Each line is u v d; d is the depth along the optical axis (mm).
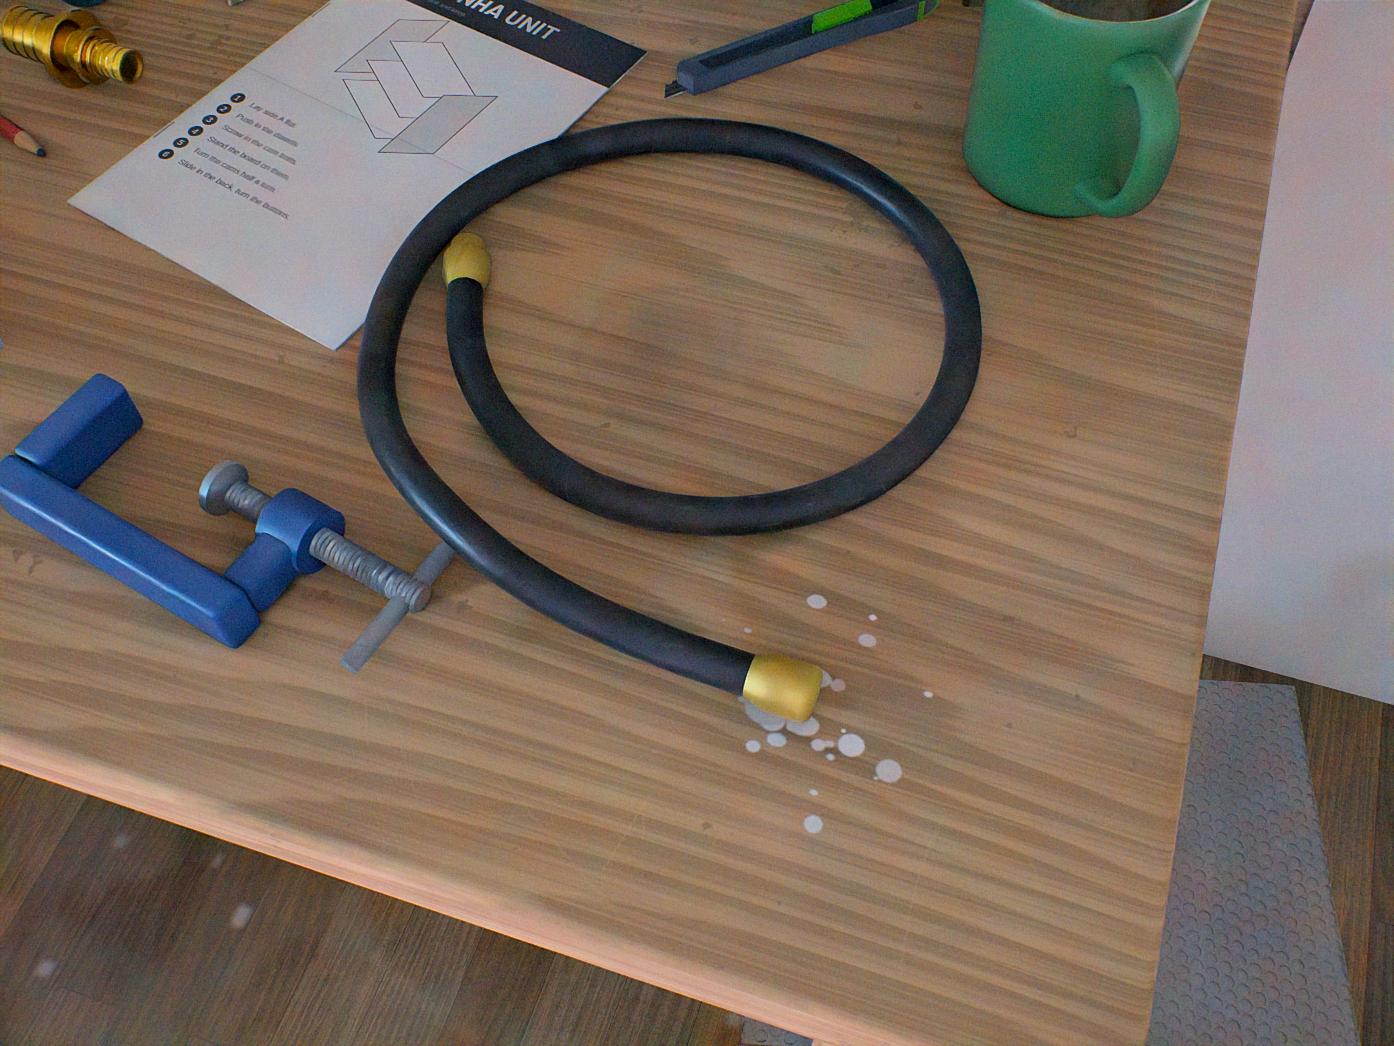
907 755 424
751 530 461
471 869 405
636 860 406
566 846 409
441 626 451
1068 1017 380
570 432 496
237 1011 1123
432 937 1156
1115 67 484
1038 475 483
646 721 431
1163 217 554
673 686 438
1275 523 1170
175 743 429
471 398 490
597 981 1134
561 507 477
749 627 450
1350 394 1064
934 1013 381
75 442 471
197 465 489
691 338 520
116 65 581
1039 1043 376
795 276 538
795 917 396
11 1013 1124
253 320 528
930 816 413
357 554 447
